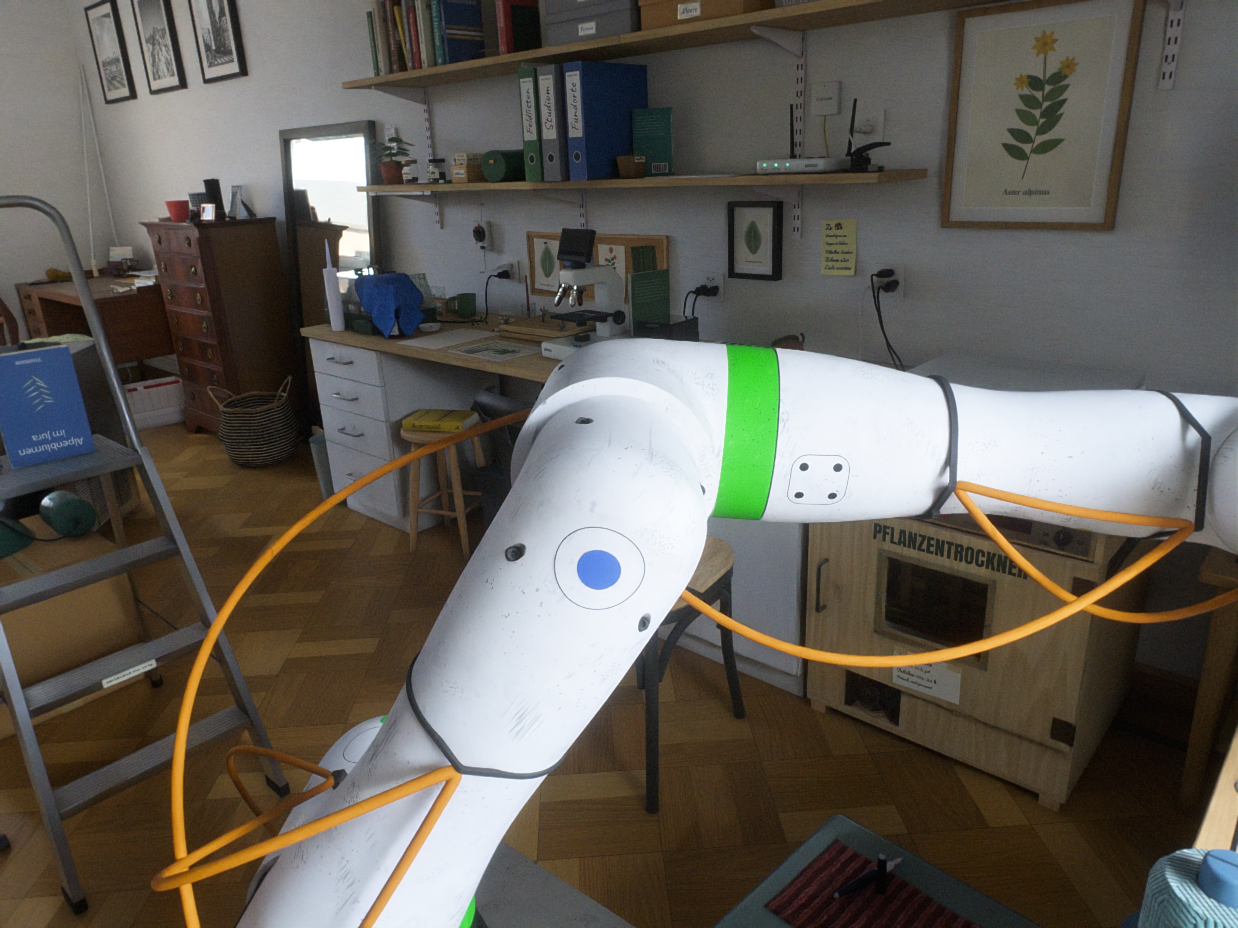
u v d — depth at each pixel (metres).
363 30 3.493
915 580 2.219
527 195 3.121
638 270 2.851
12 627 2.154
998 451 0.573
